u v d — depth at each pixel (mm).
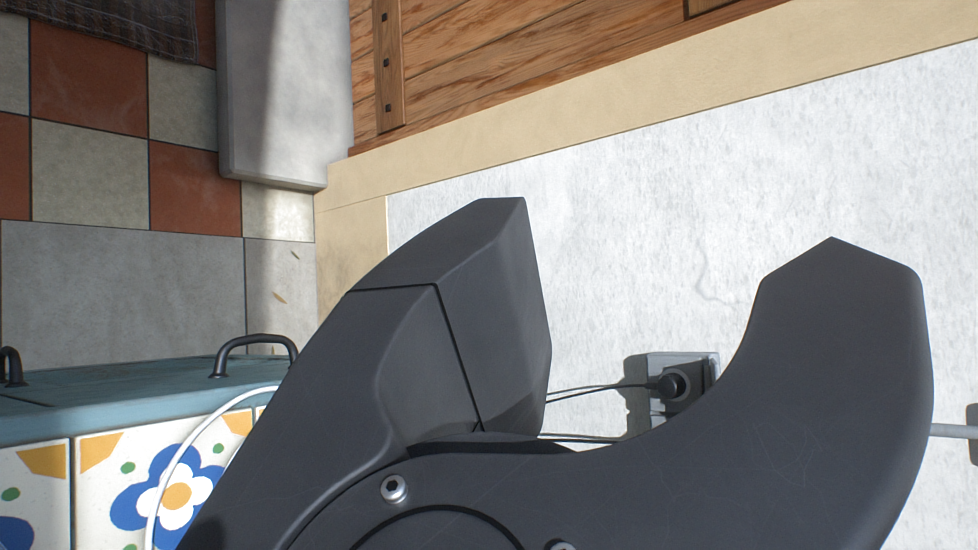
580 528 65
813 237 767
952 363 673
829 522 61
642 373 923
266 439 83
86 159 1124
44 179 1069
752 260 817
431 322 107
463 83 1283
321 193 1499
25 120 1053
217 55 1330
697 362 817
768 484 65
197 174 1289
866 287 94
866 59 726
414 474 74
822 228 761
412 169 1273
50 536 401
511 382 141
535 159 1063
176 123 1262
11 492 386
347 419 83
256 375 625
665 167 901
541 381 163
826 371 77
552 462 72
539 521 67
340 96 1530
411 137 1276
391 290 106
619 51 1018
